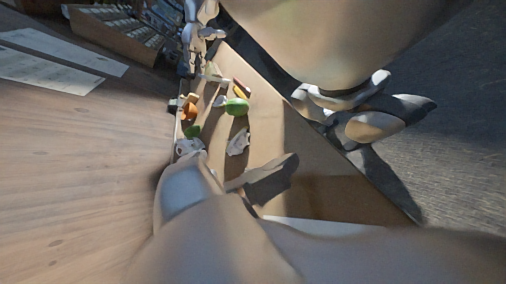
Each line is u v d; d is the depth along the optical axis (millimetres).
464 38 563
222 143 315
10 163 243
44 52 437
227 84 393
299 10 76
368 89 212
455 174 488
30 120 300
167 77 870
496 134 453
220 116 369
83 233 240
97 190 290
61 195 254
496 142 449
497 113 462
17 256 191
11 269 182
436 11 69
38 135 292
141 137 447
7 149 251
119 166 348
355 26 76
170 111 643
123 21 745
